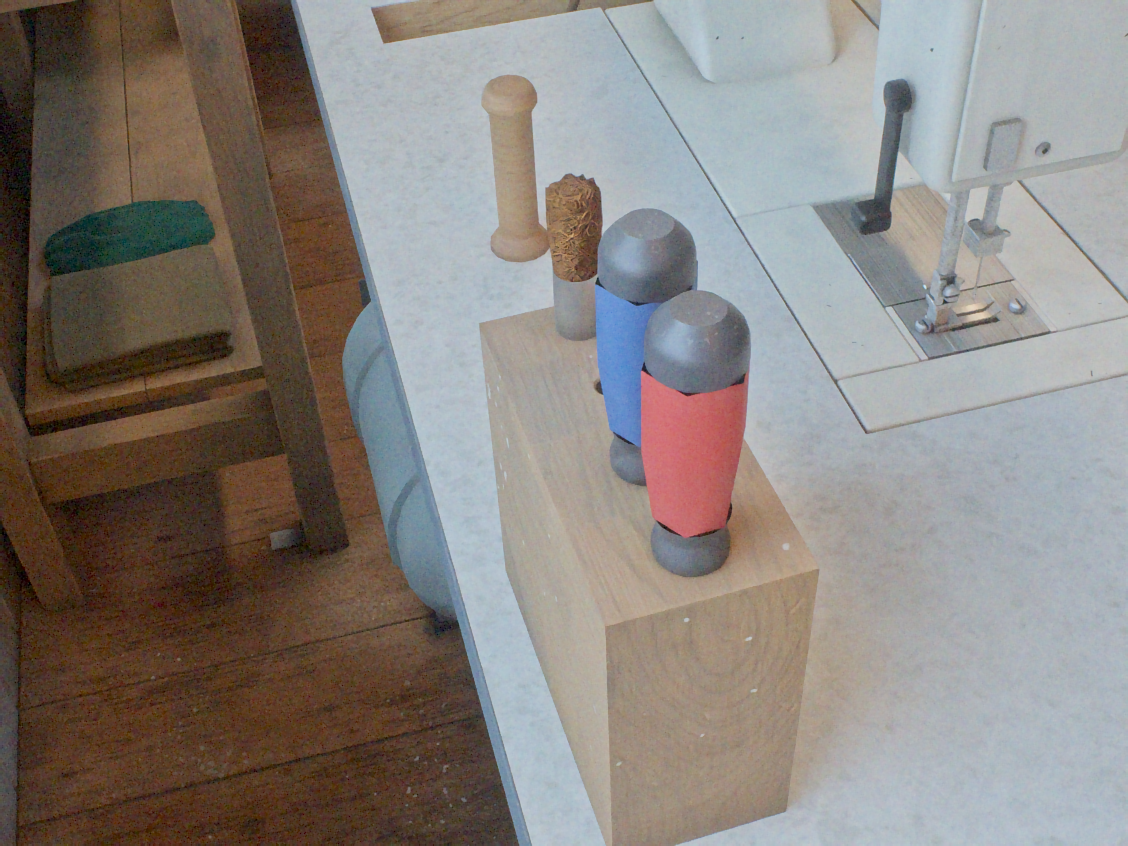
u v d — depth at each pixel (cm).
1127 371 71.8
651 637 43.9
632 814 51.0
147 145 191.9
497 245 81.0
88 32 217.0
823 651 59.9
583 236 49.2
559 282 51.0
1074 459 67.4
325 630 160.9
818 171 86.1
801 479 67.3
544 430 49.2
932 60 61.0
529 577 56.7
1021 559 63.0
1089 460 67.3
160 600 165.2
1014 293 76.7
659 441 40.2
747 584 43.7
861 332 74.9
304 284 208.4
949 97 61.0
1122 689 57.7
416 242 82.7
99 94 202.7
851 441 69.0
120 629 162.3
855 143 88.2
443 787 145.2
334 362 195.2
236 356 158.2
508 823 141.8
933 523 64.8
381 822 142.5
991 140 62.2
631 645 43.9
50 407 153.4
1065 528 64.2
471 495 67.5
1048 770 55.1
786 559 44.4
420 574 98.9
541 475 47.7
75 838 142.6
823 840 53.4
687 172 86.7
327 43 100.9
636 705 46.2
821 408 70.8
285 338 146.2
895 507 65.7
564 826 54.4
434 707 152.4
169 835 142.4
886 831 53.5
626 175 86.8
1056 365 72.3
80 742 151.1
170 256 165.3
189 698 154.8
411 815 142.9
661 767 49.4
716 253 80.6
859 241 81.3
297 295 206.5
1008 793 54.4
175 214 175.4
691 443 39.4
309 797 145.0
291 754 148.9
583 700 50.5
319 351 197.1
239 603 164.4
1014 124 61.8
